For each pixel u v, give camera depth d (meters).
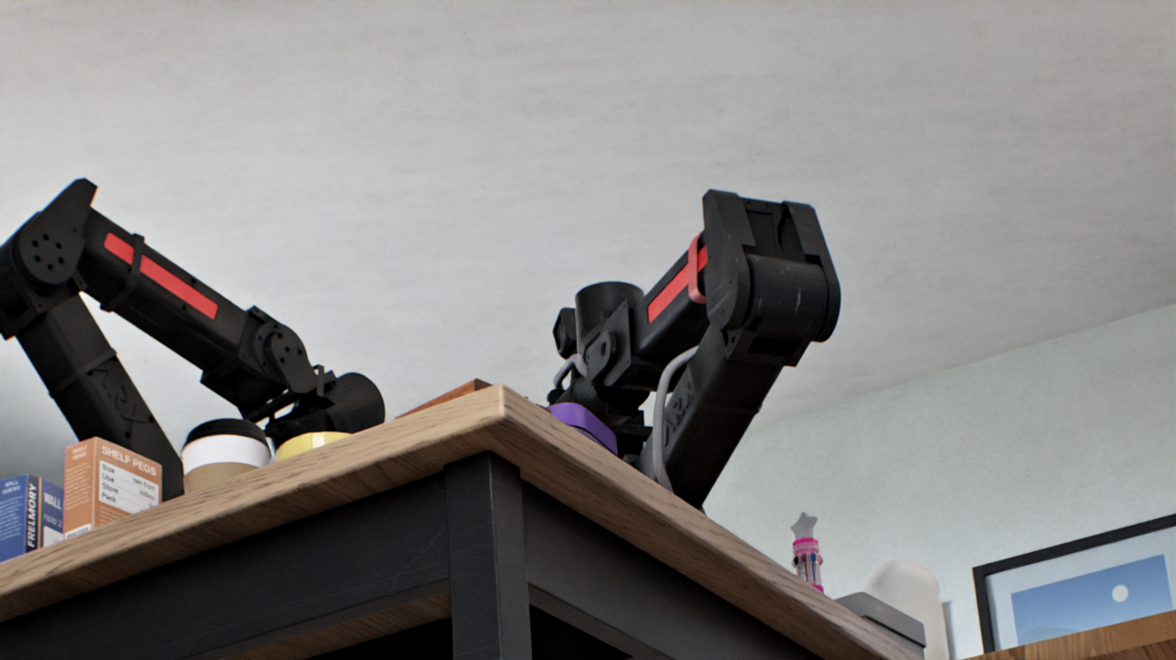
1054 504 4.889
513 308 4.696
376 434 1.317
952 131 4.115
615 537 1.445
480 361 4.923
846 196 4.334
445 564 1.313
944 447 5.075
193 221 4.236
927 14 3.734
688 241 4.472
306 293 4.558
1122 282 4.739
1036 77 3.941
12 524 1.555
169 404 4.996
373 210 4.262
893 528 5.094
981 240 4.533
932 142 4.151
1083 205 4.407
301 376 1.866
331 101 3.880
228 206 4.196
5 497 1.567
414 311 4.674
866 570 5.104
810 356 5.011
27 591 1.463
